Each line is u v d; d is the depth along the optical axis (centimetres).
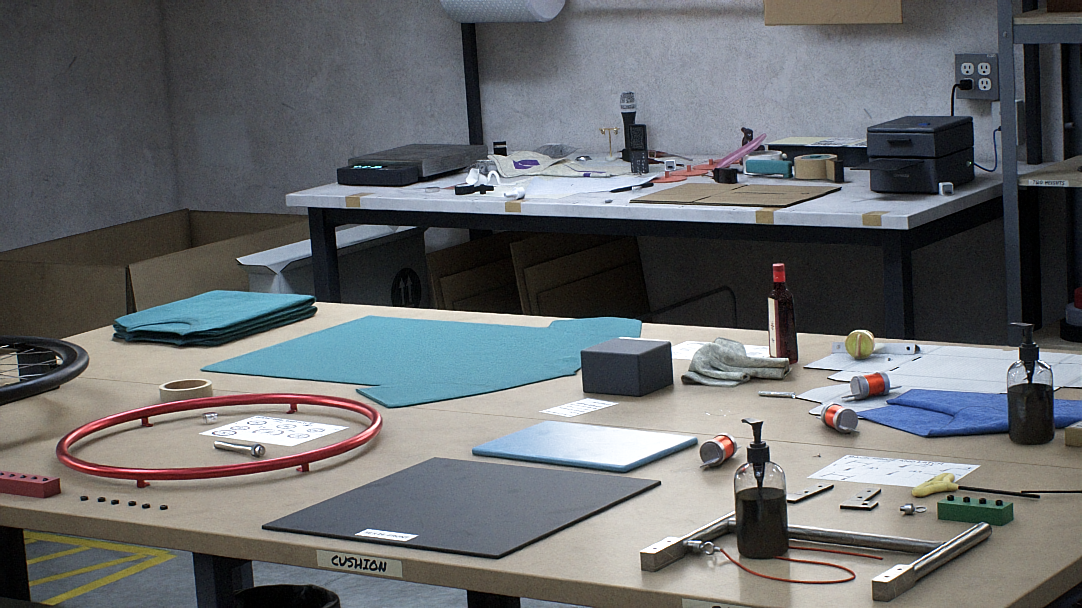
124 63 809.6
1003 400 423.8
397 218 681.6
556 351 486.4
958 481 378.4
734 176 659.3
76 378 493.7
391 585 647.7
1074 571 336.6
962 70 664.6
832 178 649.4
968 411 414.4
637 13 722.2
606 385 449.4
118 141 809.2
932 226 612.7
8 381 495.2
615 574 343.9
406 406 451.2
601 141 737.1
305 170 800.7
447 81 763.6
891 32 679.4
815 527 359.6
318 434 434.5
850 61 687.8
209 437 437.9
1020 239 659.0
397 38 771.0
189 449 430.3
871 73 685.0
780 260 711.4
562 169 692.5
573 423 430.3
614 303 707.7
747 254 717.0
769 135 705.9
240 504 392.8
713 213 620.4
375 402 455.9
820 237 611.2
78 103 794.2
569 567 348.5
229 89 811.8
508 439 417.1
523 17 718.2
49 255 752.7
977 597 323.9
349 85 784.6
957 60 665.1
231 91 811.5
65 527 395.4
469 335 507.0
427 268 781.1
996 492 368.9
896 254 599.4
